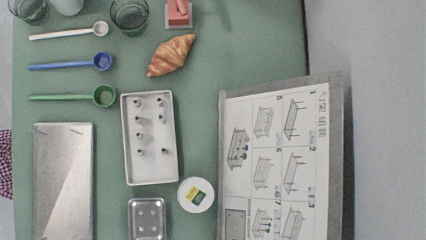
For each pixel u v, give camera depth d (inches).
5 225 78.30
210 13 46.05
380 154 30.16
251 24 46.01
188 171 45.54
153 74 45.01
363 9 31.51
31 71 45.88
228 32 45.98
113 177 45.52
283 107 39.05
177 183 45.50
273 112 39.97
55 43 45.97
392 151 28.26
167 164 45.44
